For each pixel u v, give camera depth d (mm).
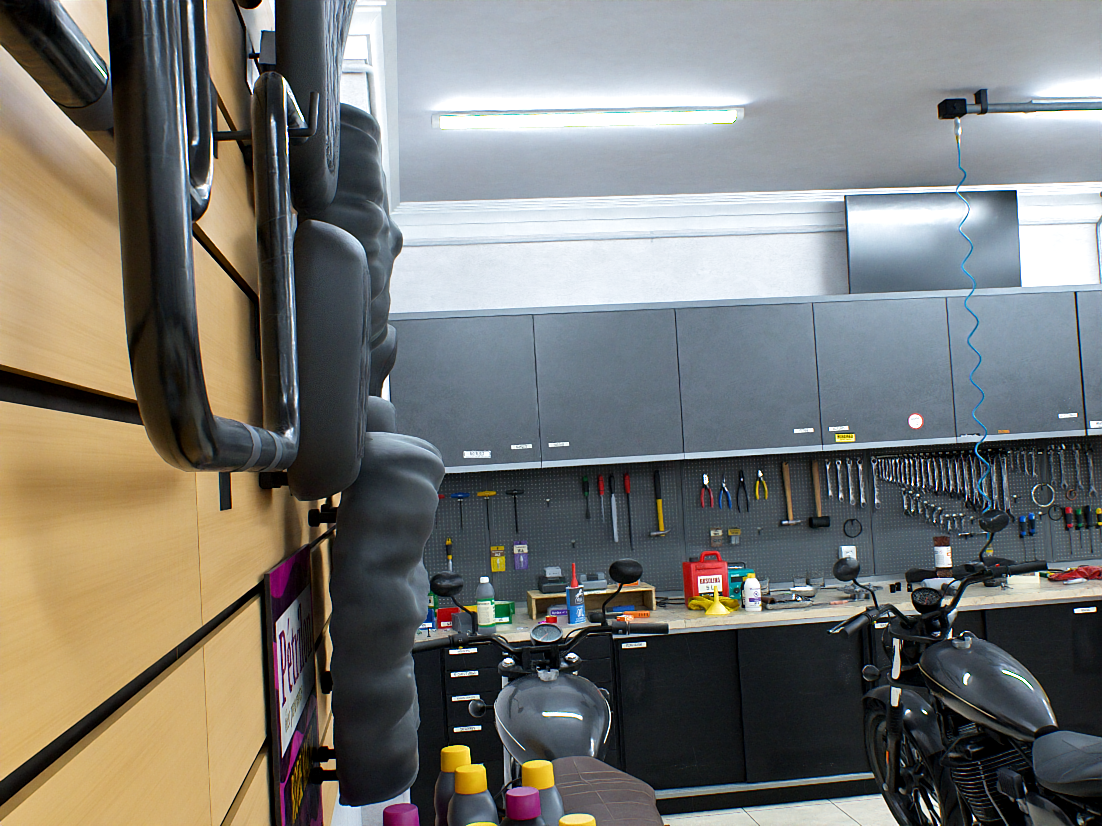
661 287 6075
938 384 5819
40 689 454
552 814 1386
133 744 597
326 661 1930
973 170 5863
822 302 5781
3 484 425
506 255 5980
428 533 1381
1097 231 6363
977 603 5302
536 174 5422
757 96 4427
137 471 639
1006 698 3459
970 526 6197
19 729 428
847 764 5207
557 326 5590
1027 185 6257
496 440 5525
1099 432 5914
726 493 6023
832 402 5745
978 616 5352
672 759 5138
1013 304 5892
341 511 1345
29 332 464
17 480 440
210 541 862
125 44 399
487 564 5862
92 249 568
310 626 1530
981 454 6224
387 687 1351
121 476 602
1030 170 5938
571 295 6013
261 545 1160
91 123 462
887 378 5787
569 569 5914
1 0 351
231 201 1075
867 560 6115
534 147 4957
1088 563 6275
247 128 1228
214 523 884
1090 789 2927
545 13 3486
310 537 1745
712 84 4251
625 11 3507
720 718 5175
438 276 5931
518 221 5977
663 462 6004
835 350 5760
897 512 6149
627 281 6054
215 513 891
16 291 451
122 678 582
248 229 1191
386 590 1340
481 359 5536
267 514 1223
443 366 5511
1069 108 4557
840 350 5764
